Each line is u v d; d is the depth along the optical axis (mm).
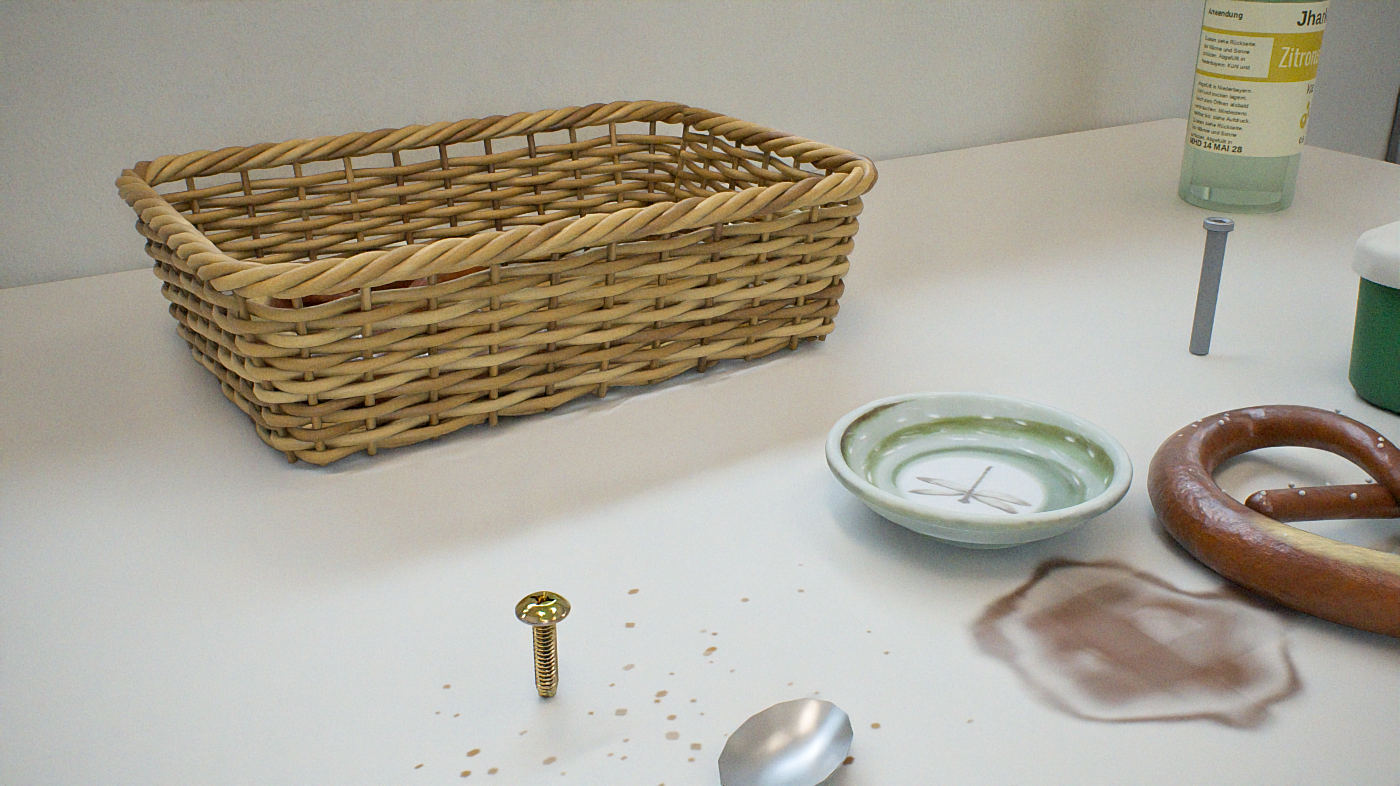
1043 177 848
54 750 316
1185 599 378
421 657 351
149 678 343
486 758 313
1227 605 375
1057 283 646
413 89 717
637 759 312
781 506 431
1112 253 692
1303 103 741
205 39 655
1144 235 724
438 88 724
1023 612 371
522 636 361
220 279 413
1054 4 934
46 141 634
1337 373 537
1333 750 315
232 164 564
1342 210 772
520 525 419
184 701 333
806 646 356
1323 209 774
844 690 338
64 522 421
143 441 478
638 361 507
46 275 654
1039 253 693
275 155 574
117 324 593
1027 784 304
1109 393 518
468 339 458
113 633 362
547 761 311
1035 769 309
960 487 424
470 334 458
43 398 514
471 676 343
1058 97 967
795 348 554
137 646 356
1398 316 483
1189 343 569
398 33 703
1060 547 405
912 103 899
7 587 384
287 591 382
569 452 469
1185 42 1016
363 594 381
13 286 648
